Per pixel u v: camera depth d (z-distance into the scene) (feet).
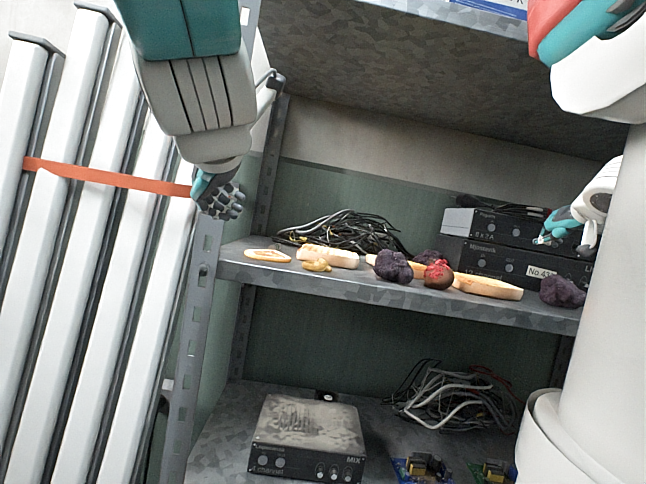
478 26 1.344
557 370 2.928
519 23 1.354
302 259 1.700
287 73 2.147
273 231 2.655
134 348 1.887
